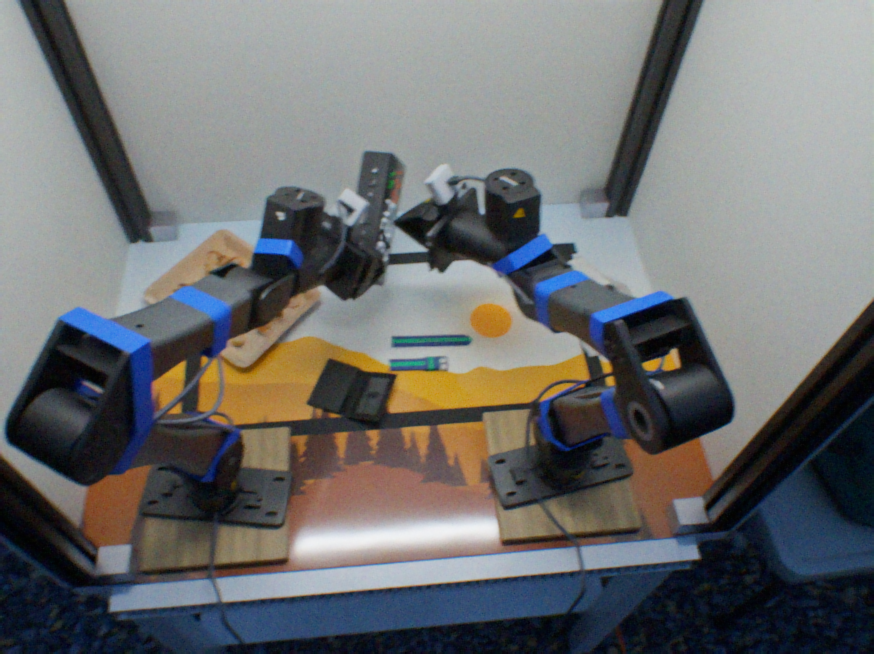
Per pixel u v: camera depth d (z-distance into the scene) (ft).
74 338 2.140
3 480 2.335
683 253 3.553
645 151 3.869
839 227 2.361
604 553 3.184
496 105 3.696
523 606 5.053
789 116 2.598
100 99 3.385
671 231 3.677
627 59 3.542
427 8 3.224
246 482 3.235
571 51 3.476
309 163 3.893
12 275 2.709
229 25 3.199
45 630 5.574
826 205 2.421
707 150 3.237
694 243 3.426
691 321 2.209
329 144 3.800
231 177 3.920
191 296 2.477
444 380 3.638
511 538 3.161
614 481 3.318
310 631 4.925
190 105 3.520
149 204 4.023
